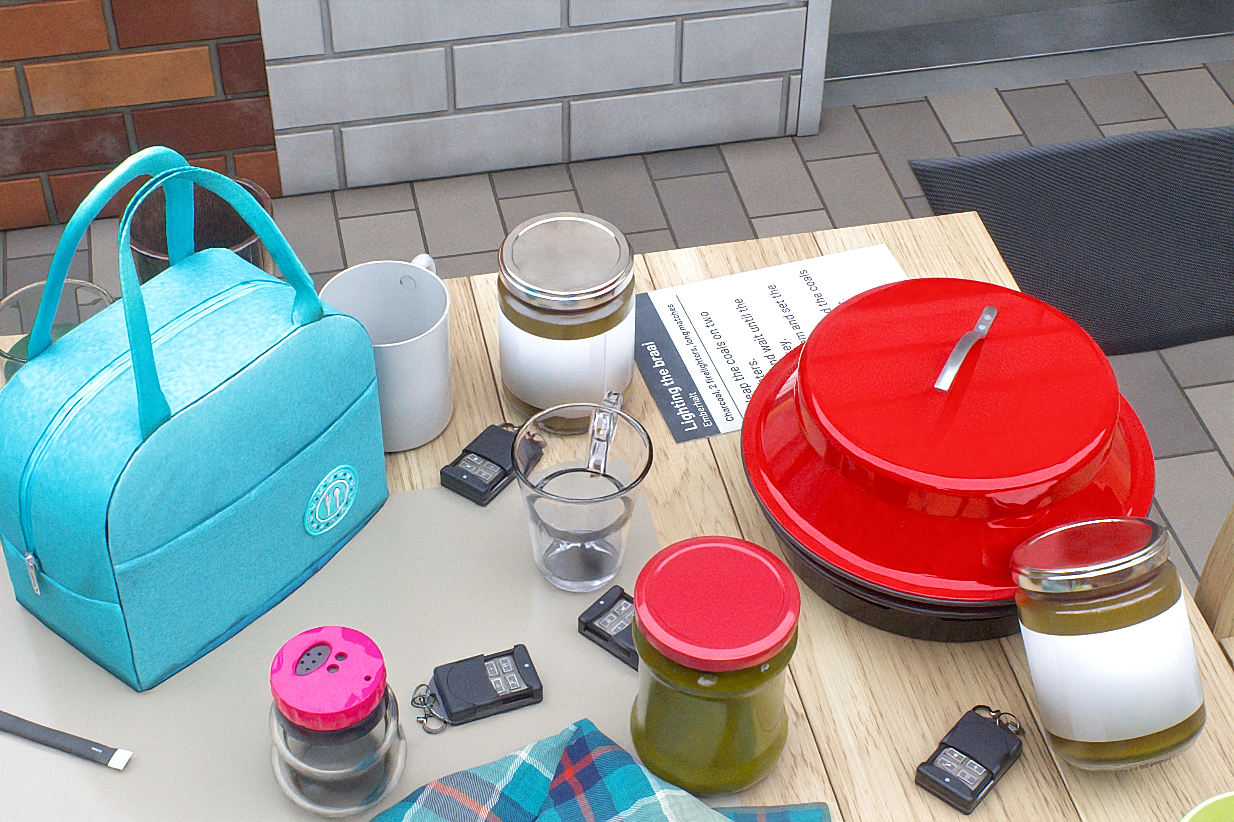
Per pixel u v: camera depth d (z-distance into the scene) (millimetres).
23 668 1152
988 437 1127
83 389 1065
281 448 1125
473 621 1181
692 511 1249
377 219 2621
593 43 2587
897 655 1166
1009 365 1171
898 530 1123
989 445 1122
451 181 2682
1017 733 1118
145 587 1087
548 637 1172
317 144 2602
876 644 1172
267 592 1183
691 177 2694
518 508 1248
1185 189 2681
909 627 1168
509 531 1234
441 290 1262
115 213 2607
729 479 1269
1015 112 2811
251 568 1154
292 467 1137
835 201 2659
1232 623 1550
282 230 2602
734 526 1240
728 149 2741
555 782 1086
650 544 1227
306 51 2505
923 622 1163
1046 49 2918
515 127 2650
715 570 1043
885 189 2679
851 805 1090
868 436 1126
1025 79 2870
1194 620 1188
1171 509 2255
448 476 1251
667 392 1325
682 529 1237
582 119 2664
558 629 1177
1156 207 2652
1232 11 2997
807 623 1183
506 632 1175
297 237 2592
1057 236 2604
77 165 2546
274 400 1103
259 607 1184
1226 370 2425
